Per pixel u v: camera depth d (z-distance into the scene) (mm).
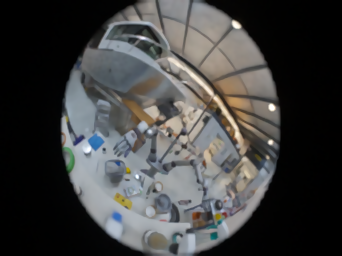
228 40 933
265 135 1678
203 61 3283
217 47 1650
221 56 1961
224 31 718
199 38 1863
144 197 487
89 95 1423
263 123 1690
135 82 1514
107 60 956
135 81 1493
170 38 2865
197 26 1238
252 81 1287
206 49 2294
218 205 701
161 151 2618
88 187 76
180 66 6404
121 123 2153
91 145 393
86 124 925
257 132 2815
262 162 2167
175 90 1874
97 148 446
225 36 883
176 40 2856
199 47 2454
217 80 3894
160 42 1563
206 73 4408
